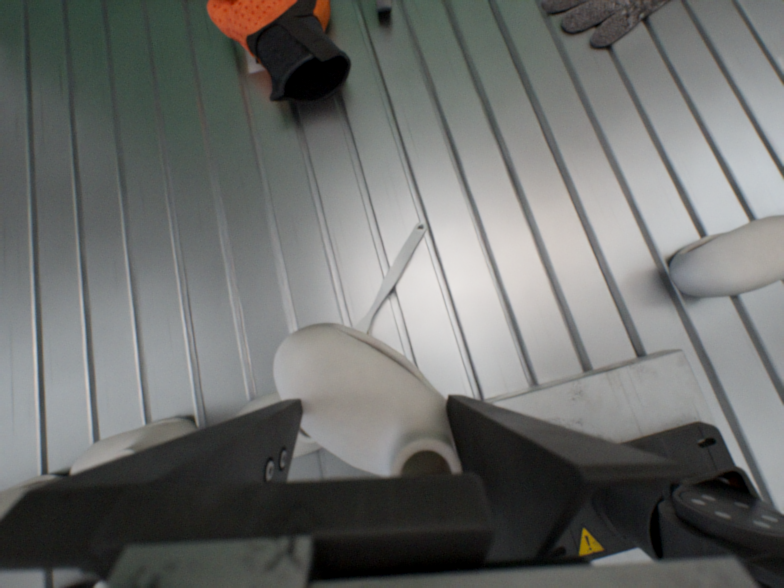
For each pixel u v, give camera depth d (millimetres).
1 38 420
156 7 417
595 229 331
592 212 334
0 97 401
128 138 380
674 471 51
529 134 355
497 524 85
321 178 357
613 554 250
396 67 381
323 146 365
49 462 312
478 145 356
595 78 365
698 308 310
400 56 384
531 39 379
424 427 131
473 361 311
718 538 150
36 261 360
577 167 345
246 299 335
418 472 151
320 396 141
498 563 55
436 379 310
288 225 348
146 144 377
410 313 323
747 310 308
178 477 54
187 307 345
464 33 386
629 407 279
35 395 326
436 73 377
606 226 331
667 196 334
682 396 279
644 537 207
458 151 356
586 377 286
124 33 411
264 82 386
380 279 332
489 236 335
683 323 317
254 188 359
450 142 367
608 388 283
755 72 356
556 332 313
